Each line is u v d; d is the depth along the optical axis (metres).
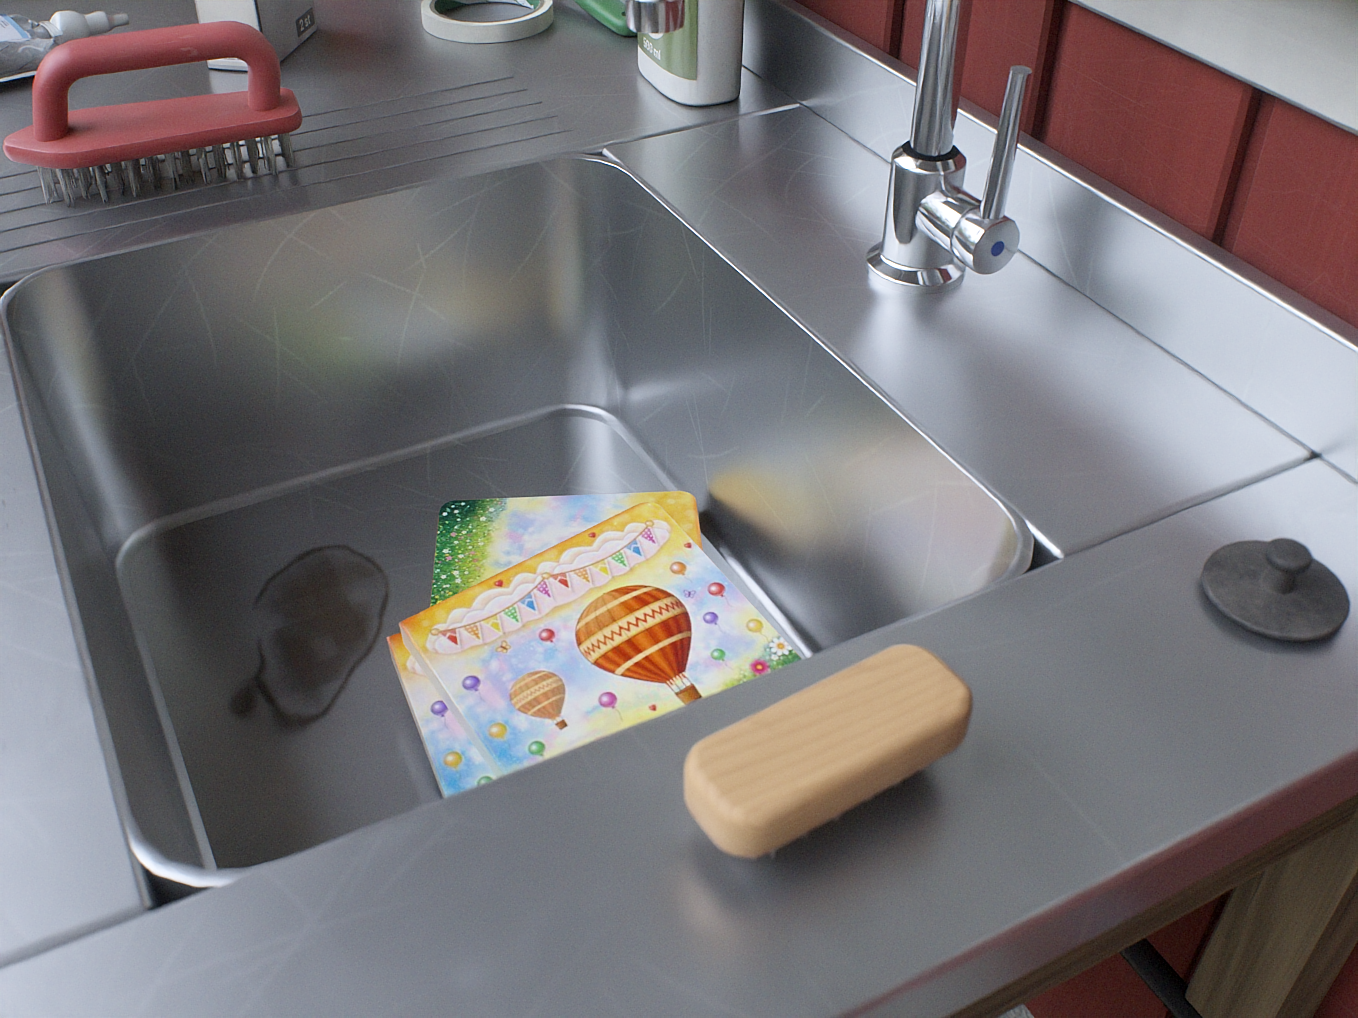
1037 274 0.689
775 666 0.642
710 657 0.645
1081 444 0.574
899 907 0.395
